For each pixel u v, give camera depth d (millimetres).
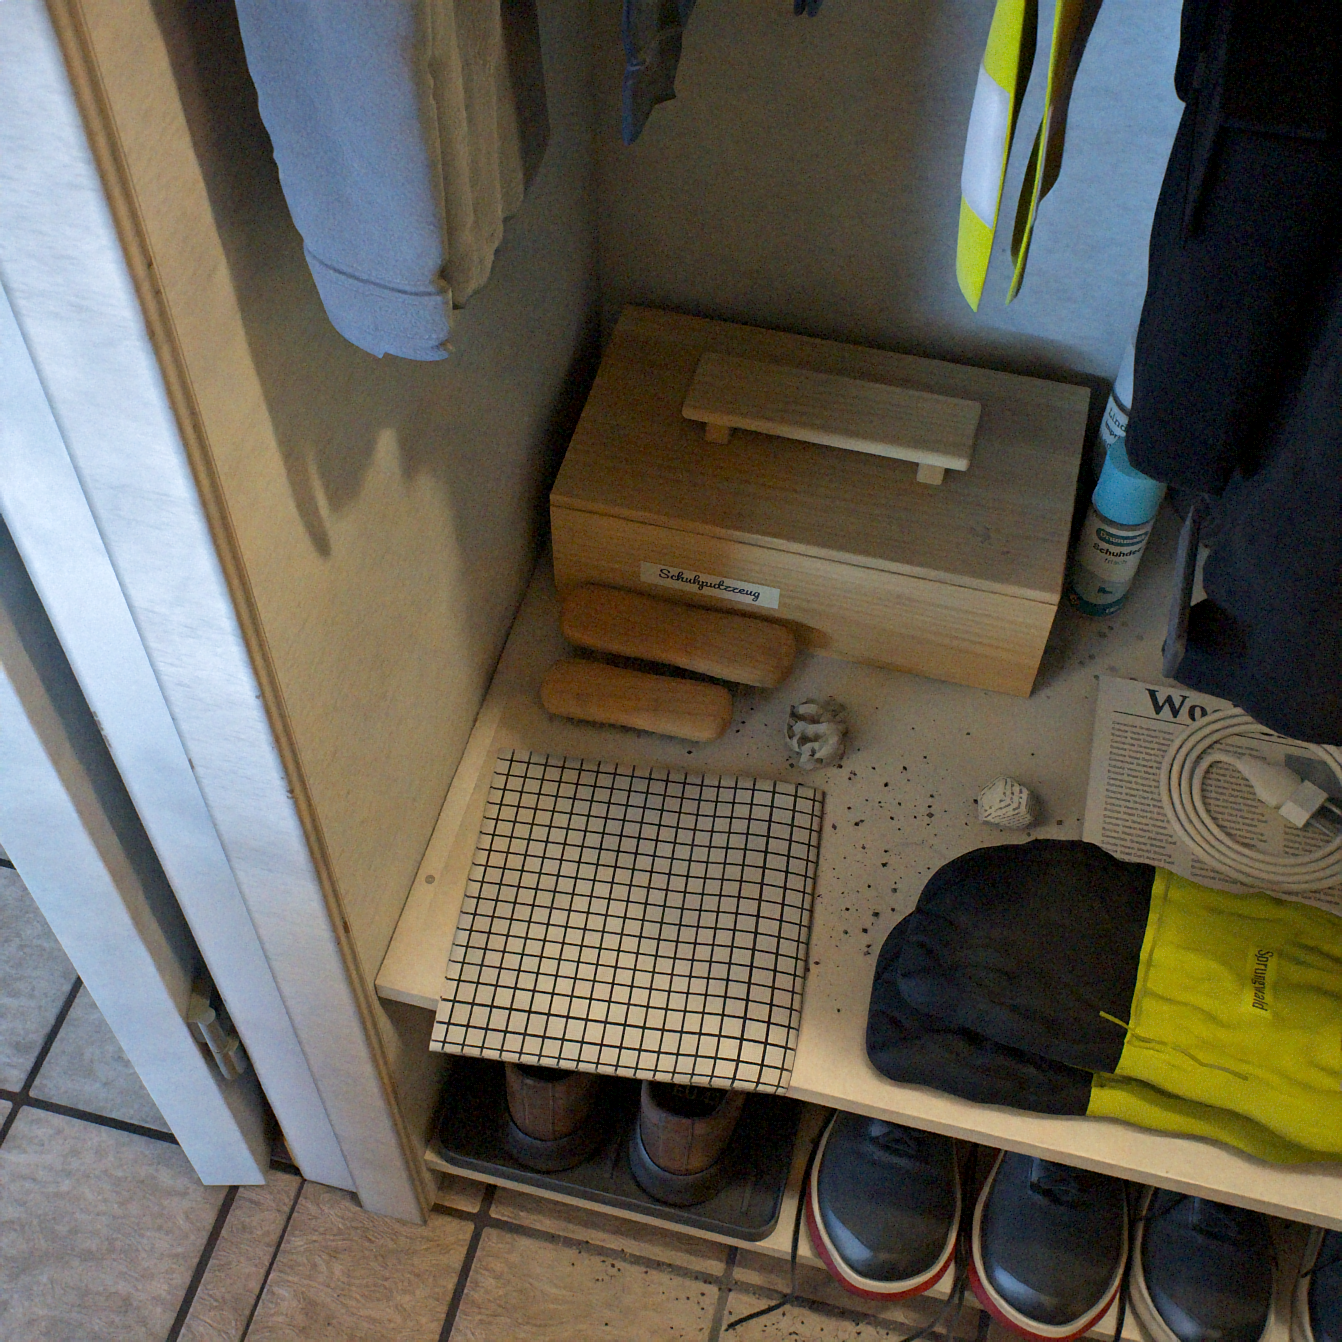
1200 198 554
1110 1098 1007
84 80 530
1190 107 660
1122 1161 1016
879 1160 1267
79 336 617
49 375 639
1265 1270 1240
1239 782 1155
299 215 606
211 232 639
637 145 1189
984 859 1045
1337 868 1110
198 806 917
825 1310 1354
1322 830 1120
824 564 1152
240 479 713
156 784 909
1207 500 1320
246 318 686
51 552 756
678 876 1118
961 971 991
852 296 1248
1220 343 586
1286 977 1010
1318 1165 1016
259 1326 1341
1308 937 1034
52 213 570
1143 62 1046
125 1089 1454
